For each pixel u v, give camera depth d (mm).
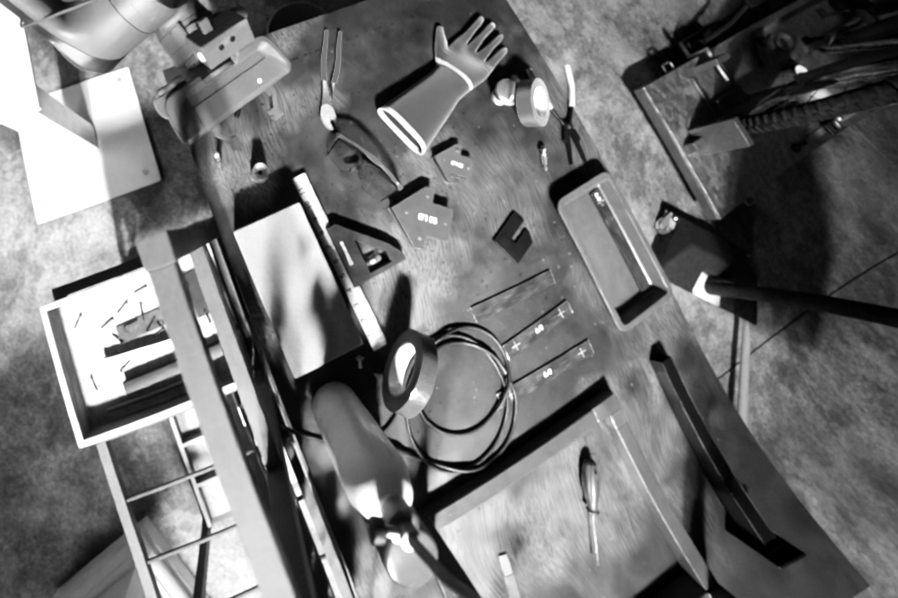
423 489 554
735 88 1569
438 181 721
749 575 516
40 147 1601
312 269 609
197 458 1221
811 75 1273
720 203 1422
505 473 541
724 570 516
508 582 502
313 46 806
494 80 791
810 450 1269
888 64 1214
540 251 681
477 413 592
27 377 1332
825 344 1390
